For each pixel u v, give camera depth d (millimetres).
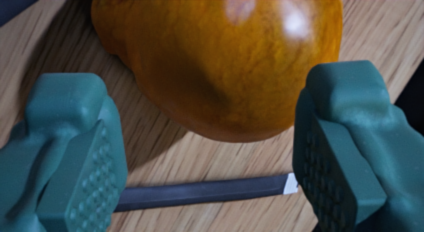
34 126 108
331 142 102
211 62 145
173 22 148
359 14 239
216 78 147
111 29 171
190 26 145
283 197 270
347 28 240
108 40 174
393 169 97
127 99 209
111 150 117
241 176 252
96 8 173
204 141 234
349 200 91
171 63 151
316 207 113
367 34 246
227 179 249
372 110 108
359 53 249
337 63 113
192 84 151
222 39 142
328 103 107
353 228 91
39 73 190
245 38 142
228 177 249
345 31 240
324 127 107
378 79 109
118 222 234
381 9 243
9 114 192
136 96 210
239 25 141
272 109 153
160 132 222
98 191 105
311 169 114
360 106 107
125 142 217
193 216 250
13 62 185
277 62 144
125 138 217
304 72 149
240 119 156
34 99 107
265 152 252
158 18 151
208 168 242
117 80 204
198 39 144
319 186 111
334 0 155
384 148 102
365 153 99
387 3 243
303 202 278
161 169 231
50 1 181
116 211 225
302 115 115
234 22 141
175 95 158
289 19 143
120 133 119
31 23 182
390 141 104
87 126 108
